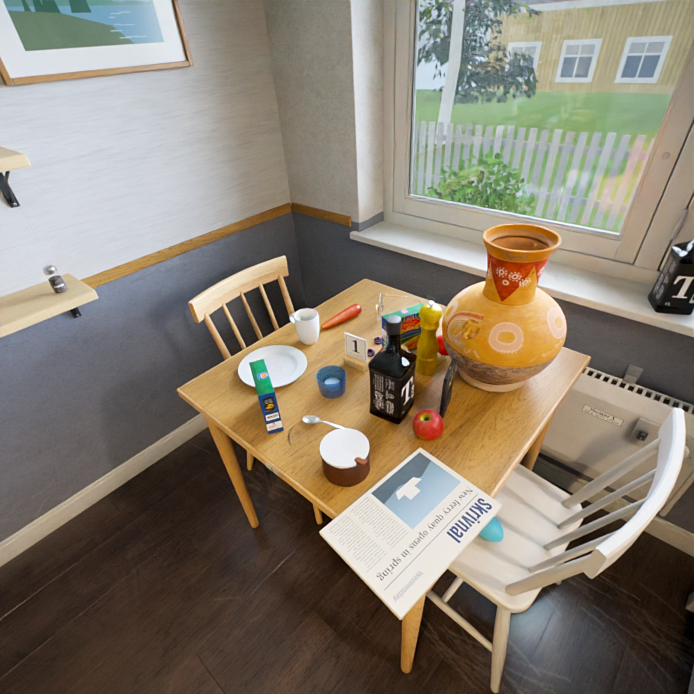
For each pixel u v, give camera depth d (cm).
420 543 73.5
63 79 110.0
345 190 160.6
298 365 114.7
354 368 114.6
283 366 116.0
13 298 118.6
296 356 117.9
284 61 148.7
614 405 121.7
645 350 117.2
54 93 111.3
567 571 73.1
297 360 116.6
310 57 140.7
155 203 142.1
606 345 123.9
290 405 104.5
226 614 134.1
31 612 137.9
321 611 133.3
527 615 129.1
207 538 155.2
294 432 97.3
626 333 118.3
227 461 129.9
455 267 141.6
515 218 138.6
